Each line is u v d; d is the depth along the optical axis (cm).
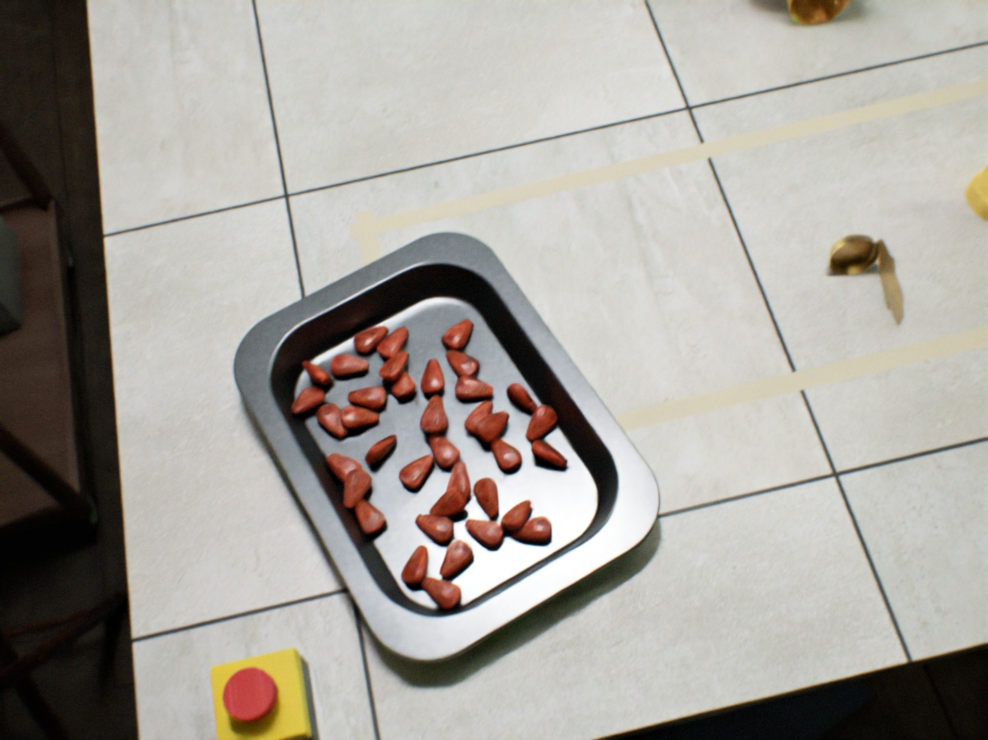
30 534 190.0
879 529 96.0
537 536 96.2
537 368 102.5
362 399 103.5
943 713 167.4
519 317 103.5
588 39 124.0
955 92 117.3
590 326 107.1
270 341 104.0
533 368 103.1
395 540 98.2
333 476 101.0
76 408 186.3
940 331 104.5
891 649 91.3
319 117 121.3
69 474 180.9
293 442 99.0
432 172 116.8
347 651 94.0
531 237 112.3
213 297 111.3
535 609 94.7
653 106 119.1
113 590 184.6
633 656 92.3
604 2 126.5
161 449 103.9
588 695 91.1
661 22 124.5
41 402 187.4
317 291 106.2
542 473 100.3
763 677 90.9
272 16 128.7
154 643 95.4
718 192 113.4
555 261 110.8
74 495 174.5
